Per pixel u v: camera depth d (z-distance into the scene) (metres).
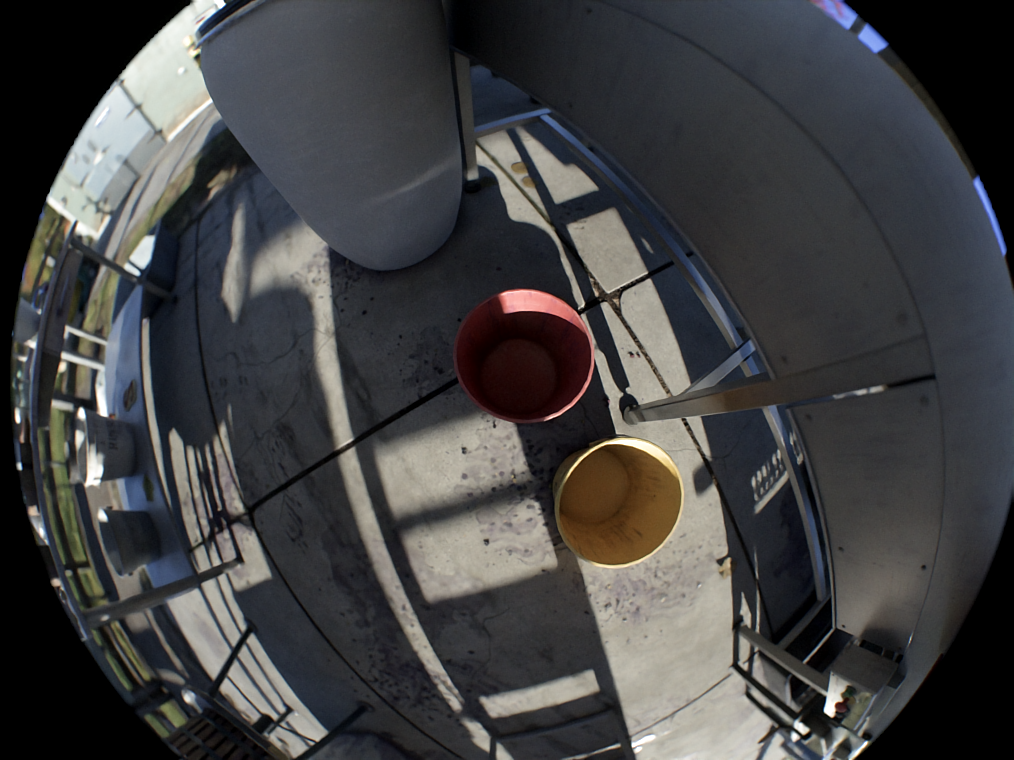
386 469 0.852
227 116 0.227
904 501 0.137
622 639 0.786
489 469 0.865
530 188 1.019
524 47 0.296
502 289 0.949
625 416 0.890
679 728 0.684
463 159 0.853
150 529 0.468
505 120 0.760
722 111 0.174
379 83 0.312
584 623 0.796
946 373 0.075
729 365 0.660
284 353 0.891
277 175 0.417
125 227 0.999
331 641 0.736
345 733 0.622
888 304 0.128
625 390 0.915
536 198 1.012
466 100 0.609
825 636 0.525
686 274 0.709
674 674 0.755
